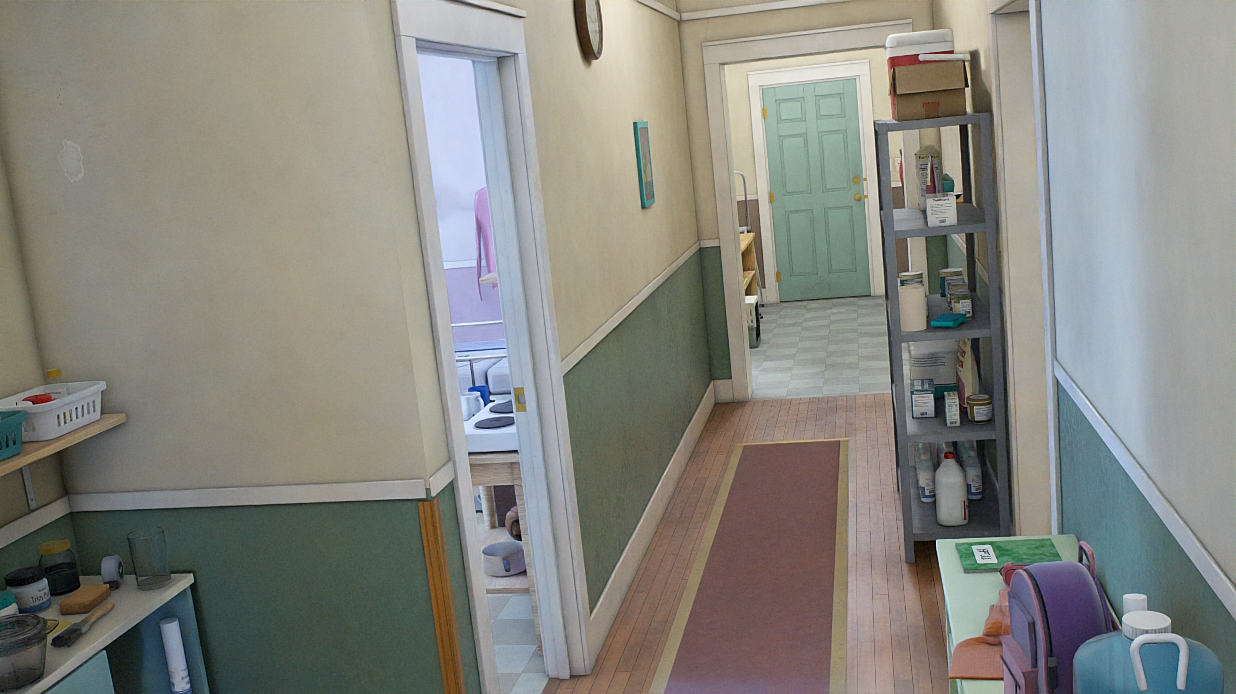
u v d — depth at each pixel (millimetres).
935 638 4036
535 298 3823
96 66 2718
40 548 2751
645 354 5528
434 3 2959
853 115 11048
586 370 4363
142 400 2862
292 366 2769
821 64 10984
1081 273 2820
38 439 2638
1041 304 4227
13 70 2760
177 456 2873
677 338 6480
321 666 2909
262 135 2674
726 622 4340
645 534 5170
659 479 5667
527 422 3894
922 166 5105
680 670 3996
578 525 4026
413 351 2721
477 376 6238
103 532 2955
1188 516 1974
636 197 5569
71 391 2845
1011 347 4280
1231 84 1591
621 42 5461
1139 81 2108
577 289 4310
